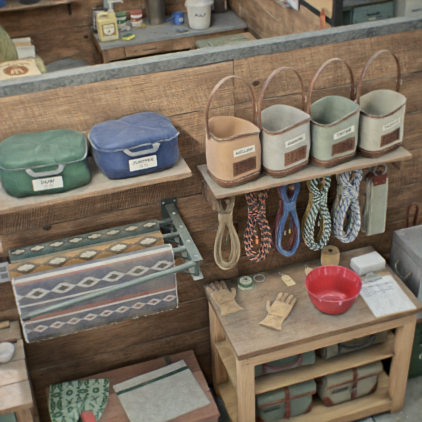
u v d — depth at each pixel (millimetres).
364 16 7456
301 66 3370
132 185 3071
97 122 3198
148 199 3495
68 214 3401
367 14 7441
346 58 3422
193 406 3662
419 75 3603
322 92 3479
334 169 3391
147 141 3020
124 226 3418
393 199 3993
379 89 3573
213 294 3792
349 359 3881
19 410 3188
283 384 3755
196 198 3580
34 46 7152
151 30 6999
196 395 3717
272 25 6433
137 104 3212
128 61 3140
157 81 3184
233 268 3897
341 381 3934
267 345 3495
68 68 7015
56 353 3829
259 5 6648
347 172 3539
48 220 3384
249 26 7013
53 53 7248
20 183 2945
